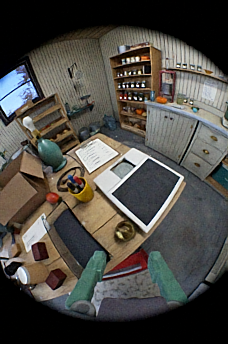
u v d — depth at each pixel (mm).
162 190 312
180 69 590
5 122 902
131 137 2053
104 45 897
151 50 528
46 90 1151
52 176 529
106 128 2551
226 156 658
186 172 1268
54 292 140
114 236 289
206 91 610
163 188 315
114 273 503
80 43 717
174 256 666
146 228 249
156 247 786
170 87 840
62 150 1840
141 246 830
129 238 223
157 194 307
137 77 1248
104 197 390
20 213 324
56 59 786
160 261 80
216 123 559
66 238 294
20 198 274
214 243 558
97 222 329
